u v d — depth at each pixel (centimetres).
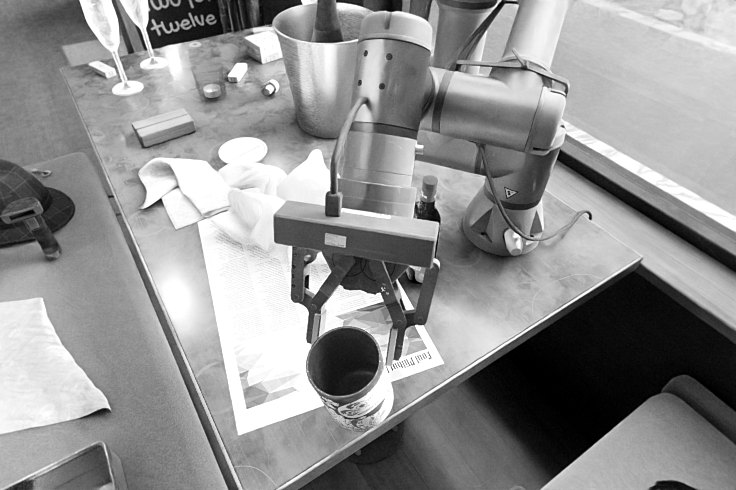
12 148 222.8
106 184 204.6
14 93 259.7
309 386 58.5
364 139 39.1
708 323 83.2
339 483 120.2
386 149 38.9
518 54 43.5
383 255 34.8
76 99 108.0
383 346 62.7
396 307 42.4
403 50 37.7
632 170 102.1
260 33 124.9
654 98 92.5
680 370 95.8
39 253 112.1
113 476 70.8
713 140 86.5
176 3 208.1
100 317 99.3
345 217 35.4
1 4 354.2
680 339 93.1
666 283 87.1
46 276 107.1
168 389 88.3
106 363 91.7
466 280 71.1
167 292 68.8
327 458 52.6
